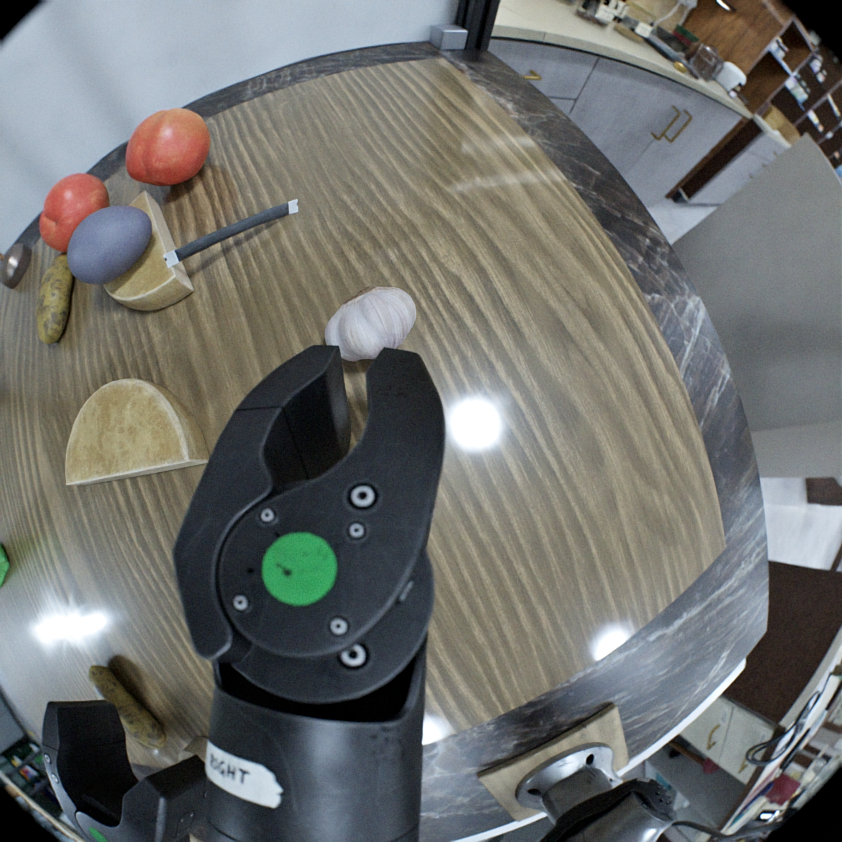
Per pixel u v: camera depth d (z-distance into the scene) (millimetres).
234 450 93
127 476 187
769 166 398
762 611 223
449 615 206
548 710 201
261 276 227
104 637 177
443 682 199
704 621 218
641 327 244
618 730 190
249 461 91
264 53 236
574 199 257
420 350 227
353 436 217
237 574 69
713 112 498
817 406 320
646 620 213
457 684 199
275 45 231
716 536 226
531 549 215
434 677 199
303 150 245
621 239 258
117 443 176
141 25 97
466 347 229
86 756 56
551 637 207
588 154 273
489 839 828
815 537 1205
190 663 185
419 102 263
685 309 255
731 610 221
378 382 120
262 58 243
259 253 229
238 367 217
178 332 217
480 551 213
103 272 162
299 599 66
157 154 171
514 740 195
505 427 224
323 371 125
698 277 784
